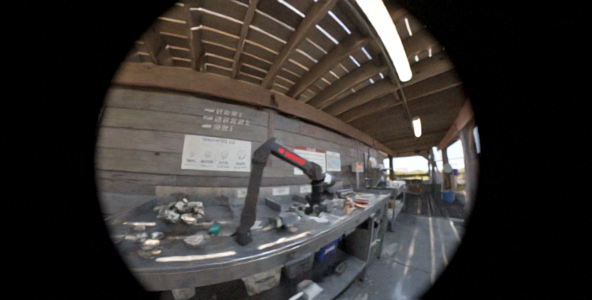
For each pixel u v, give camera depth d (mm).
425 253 849
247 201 414
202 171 876
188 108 836
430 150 3905
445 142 1992
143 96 608
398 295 516
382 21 361
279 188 1190
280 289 626
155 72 629
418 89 965
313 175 497
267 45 857
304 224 605
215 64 1002
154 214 471
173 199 688
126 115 532
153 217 434
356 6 449
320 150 1645
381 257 1067
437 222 1401
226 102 1240
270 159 1225
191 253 276
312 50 905
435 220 1496
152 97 654
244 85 1104
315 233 495
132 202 530
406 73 664
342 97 1639
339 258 949
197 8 395
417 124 1496
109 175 442
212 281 228
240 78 1281
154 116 672
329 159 1734
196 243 304
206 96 1116
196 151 861
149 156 644
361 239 1016
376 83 1168
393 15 363
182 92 968
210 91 917
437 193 3377
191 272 204
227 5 463
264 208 957
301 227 567
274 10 543
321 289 593
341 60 799
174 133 768
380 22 370
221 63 1005
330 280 686
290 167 1350
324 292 578
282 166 1296
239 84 1075
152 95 653
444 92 858
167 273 171
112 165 462
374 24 404
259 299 527
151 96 649
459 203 1811
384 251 1163
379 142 3341
